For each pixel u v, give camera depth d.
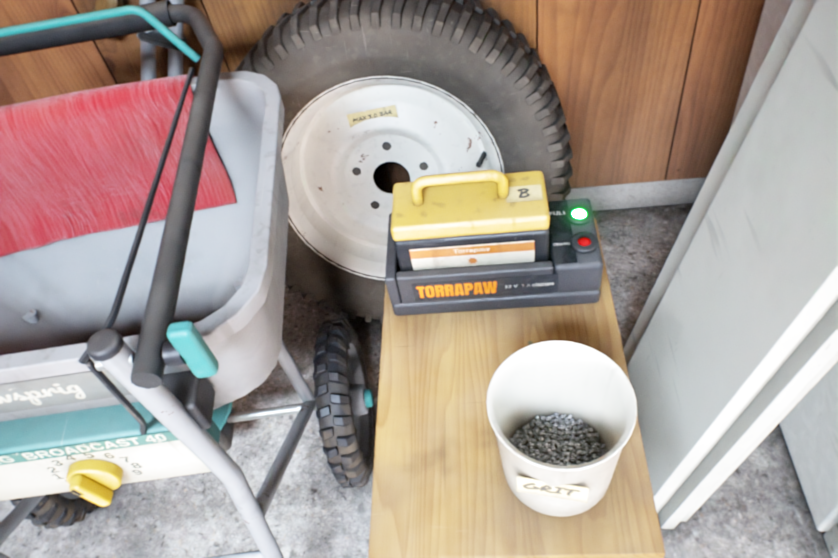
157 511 1.075
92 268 0.873
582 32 1.058
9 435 0.607
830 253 0.533
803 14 0.615
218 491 1.082
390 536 0.595
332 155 1.039
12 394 0.574
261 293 0.542
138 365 0.456
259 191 0.613
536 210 0.651
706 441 0.754
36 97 1.176
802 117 0.578
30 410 0.605
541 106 0.943
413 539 0.590
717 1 1.014
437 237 0.669
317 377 0.910
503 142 0.979
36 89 1.163
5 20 1.065
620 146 1.229
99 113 0.754
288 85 0.938
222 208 0.845
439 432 0.652
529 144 0.971
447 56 0.903
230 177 0.829
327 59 0.914
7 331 0.842
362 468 0.942
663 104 1.157
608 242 1.301
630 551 0.559
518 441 0.619
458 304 0.727
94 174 0.810
